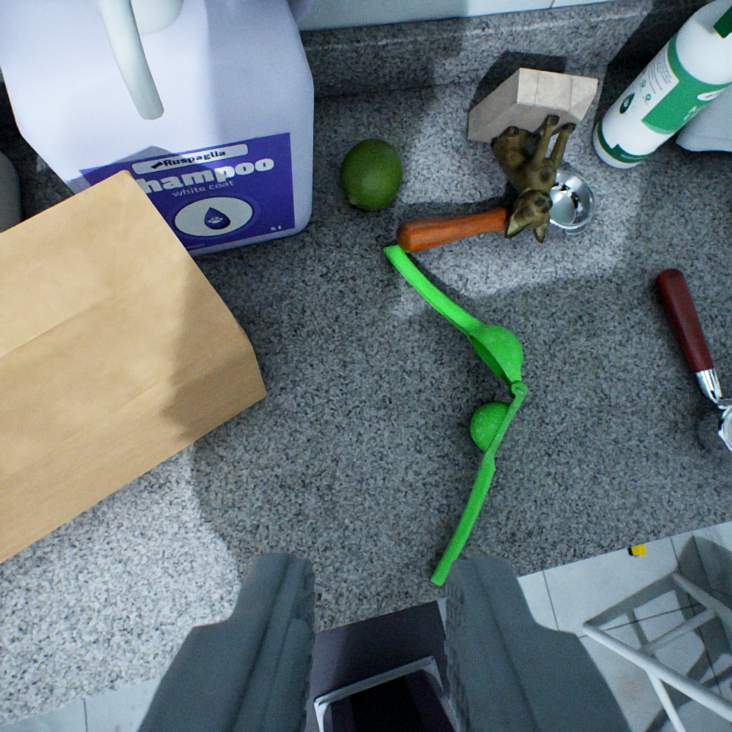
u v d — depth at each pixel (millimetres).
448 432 500
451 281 529
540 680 61
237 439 475
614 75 600
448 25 501
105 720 1198
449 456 496
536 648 67
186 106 302
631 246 562
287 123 337
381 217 532
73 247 274
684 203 580
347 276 516
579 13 522
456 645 73
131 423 289
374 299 515
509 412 452
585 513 503
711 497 522
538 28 517
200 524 458
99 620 435
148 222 279
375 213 532
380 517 478
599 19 525
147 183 356
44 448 252
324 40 481
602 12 525
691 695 1077
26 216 487
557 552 493
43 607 431
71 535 443
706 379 526
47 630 429
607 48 571
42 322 274
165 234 277
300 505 471
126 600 440
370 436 490
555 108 456
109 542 446
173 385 272
